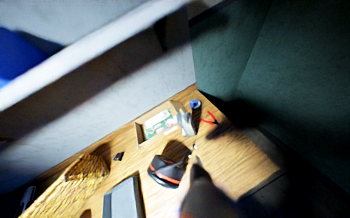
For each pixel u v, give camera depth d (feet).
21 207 2.007
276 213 2.640
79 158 1.747
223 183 1.354
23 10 0.777
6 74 0.602
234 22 1.711
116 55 1.263
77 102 1.470
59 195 1.379
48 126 1.537
